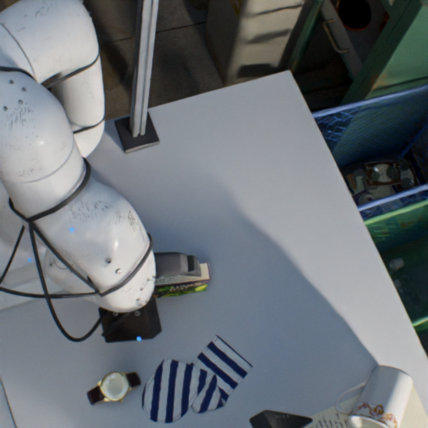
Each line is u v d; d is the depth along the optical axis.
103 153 1.136
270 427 0.707
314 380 1.022
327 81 2.193
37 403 0.947
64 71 0.716
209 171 1.150
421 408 1.024
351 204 1.162
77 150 0.639
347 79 2.209
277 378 1.016
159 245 1.081
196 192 1.130
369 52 1.702
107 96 2.079
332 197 1.162
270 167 1.170
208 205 1.123
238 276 1.078
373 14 1.758
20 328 0.991
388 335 1.070
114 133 1.154
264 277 1.084
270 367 1.022
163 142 1.161
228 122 1.195
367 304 1.088
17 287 1.002
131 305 0.730
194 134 1.176
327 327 1.062
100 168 1.123
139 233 0.689
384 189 1.889
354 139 1.786
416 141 2.038
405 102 1.733
